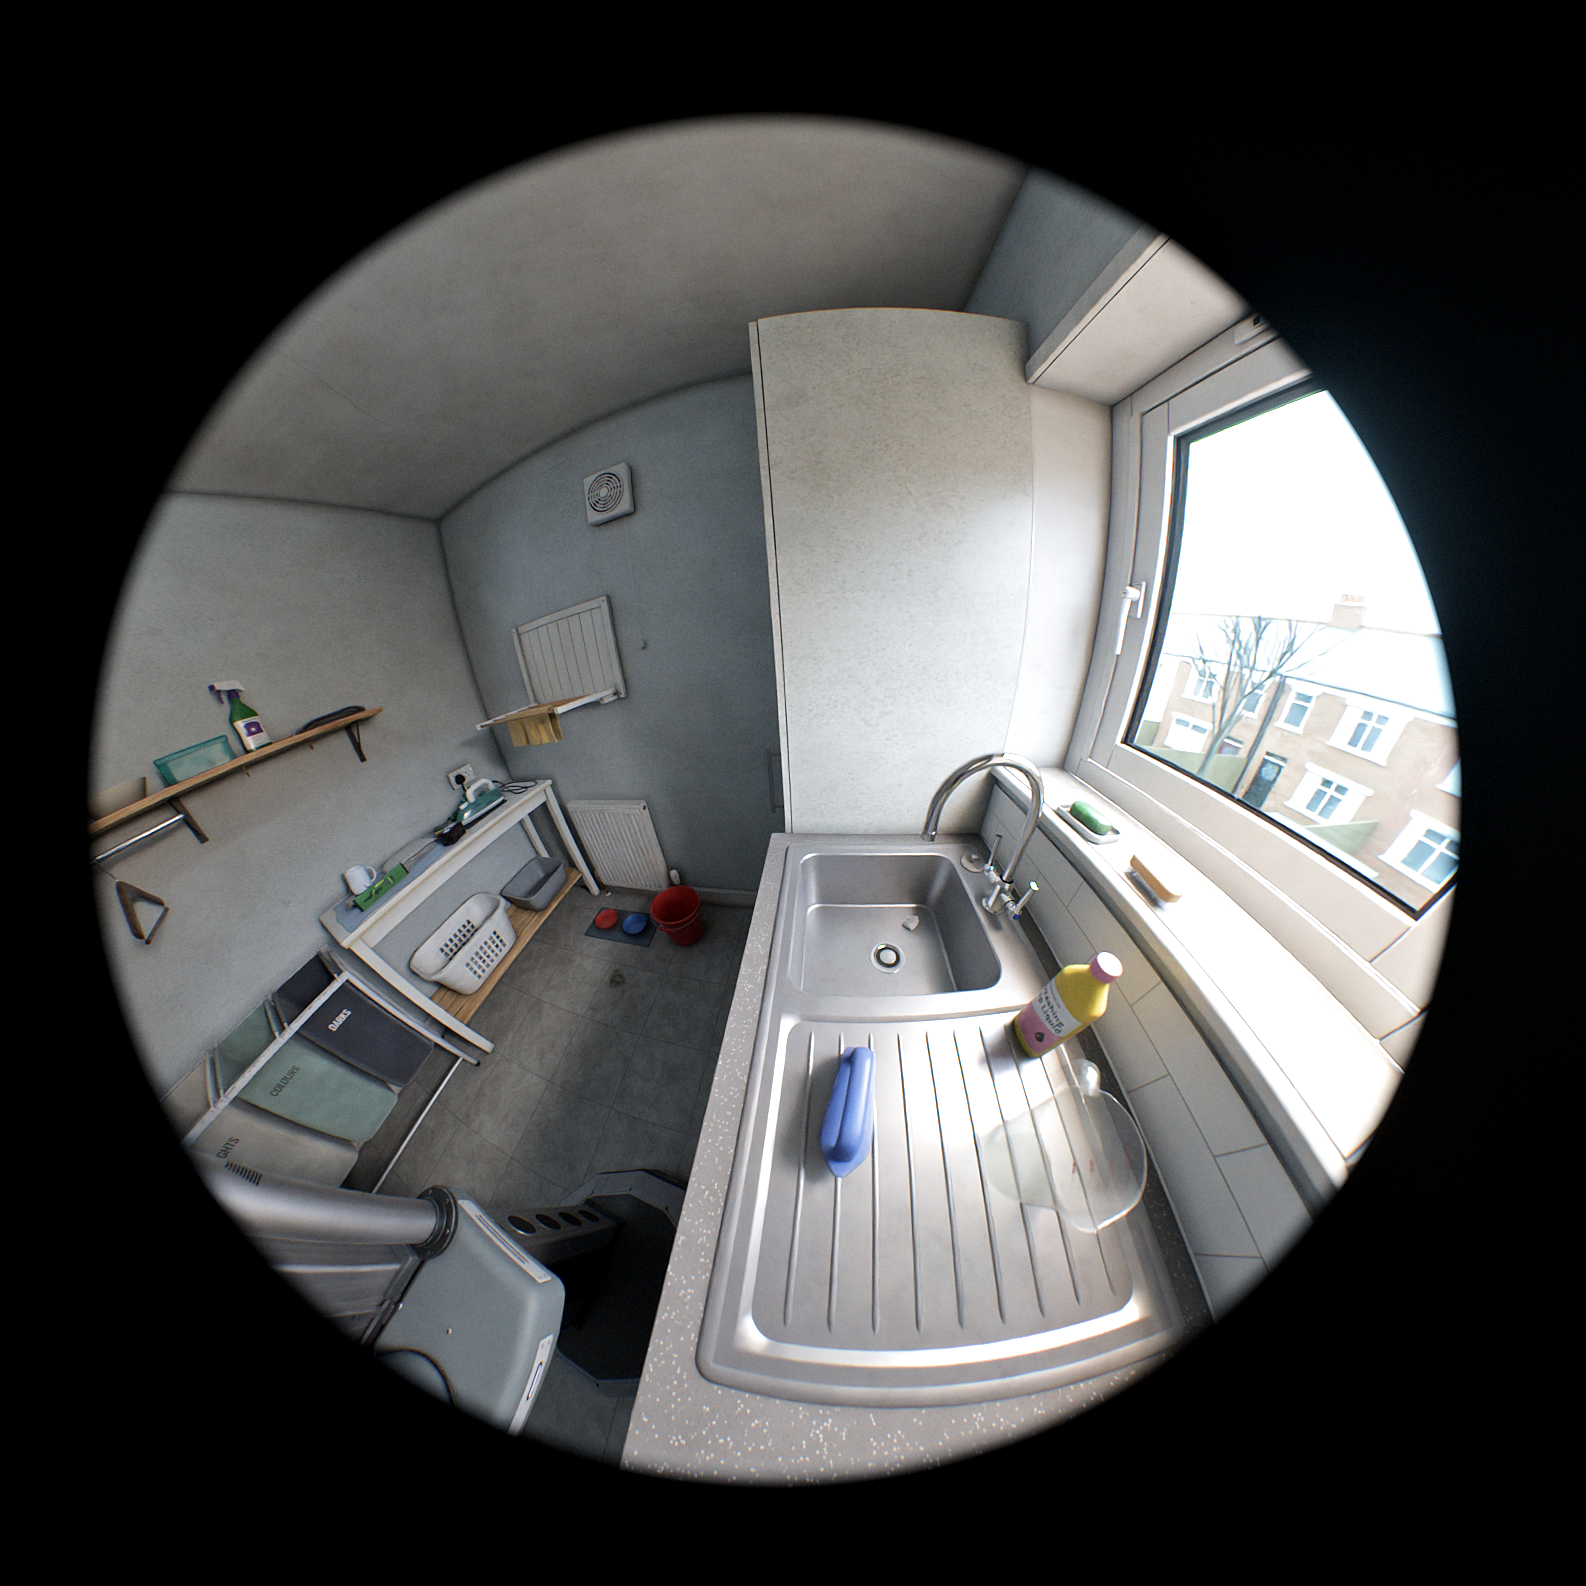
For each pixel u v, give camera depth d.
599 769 1.436
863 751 0.707
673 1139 0.725
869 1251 0.145
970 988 0.505
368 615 0.648
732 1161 0.239
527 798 1.317
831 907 0.826
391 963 0.770
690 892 1.595
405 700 0.891
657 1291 0.253
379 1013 0.531
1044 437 0.288
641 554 0.919
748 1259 0.144
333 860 0.602
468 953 0.957
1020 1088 0.260
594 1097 0.825
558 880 1.598
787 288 0.260
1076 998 0.235
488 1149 0.558
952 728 0.644
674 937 1.469
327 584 0.458
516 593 1.009
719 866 1.648
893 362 0.273
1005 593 0.475
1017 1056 0.297
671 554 0.914
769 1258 0.147
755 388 0.334
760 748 1.272
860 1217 0.177
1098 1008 0.212
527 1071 0.862
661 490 0.789
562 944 1.501
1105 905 0.323
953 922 0.637
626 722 1.287
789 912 0.604
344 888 0.632
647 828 1.483
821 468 0.414
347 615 0.566
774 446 0.399
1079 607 0.445
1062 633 0.483
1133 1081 0.192
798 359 0.293
